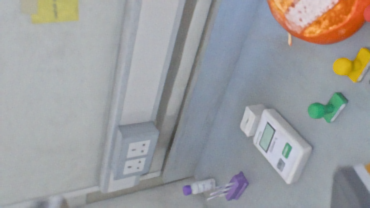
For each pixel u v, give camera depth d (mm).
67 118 795
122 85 766
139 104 826
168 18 713
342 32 575
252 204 919
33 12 608
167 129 993
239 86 911
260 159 873
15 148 774
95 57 730
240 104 915
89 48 710
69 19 651
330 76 677
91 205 1036
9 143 758
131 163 878
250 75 870
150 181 1125
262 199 884
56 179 900
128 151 844
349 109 651
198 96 918
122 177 897
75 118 806
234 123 946
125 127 839
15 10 592
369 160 630
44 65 684
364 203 92
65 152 857
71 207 1011
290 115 774
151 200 1113
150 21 697
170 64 843
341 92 661
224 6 770
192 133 1008
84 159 905
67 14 643
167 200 1132
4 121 717
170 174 1087
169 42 754
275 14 654
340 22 564
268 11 795
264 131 795
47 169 863
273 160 783
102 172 942
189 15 780
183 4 711
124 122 839
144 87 799
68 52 693
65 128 810
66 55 695
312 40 613
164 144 1030
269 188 857
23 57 652
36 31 634
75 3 637
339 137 676
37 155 819
